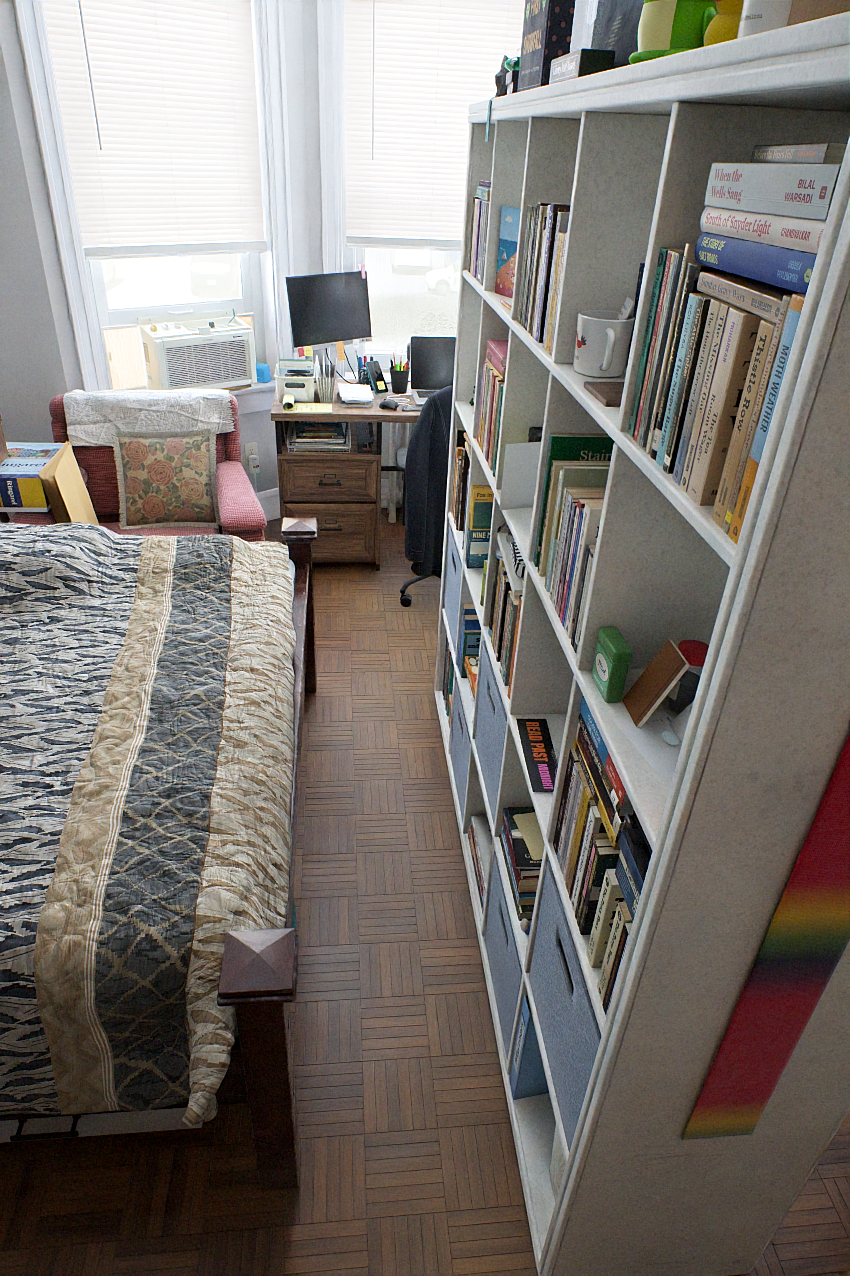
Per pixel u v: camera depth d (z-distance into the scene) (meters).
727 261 0.722
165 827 1.476
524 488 1.640
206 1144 1.603
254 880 1.411
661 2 0.870
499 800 1.759
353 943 2.018
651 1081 1.058
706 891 0.859
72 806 1.515
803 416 0.582
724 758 0.757
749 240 0.689
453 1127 1.651
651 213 1.161
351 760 2.611
